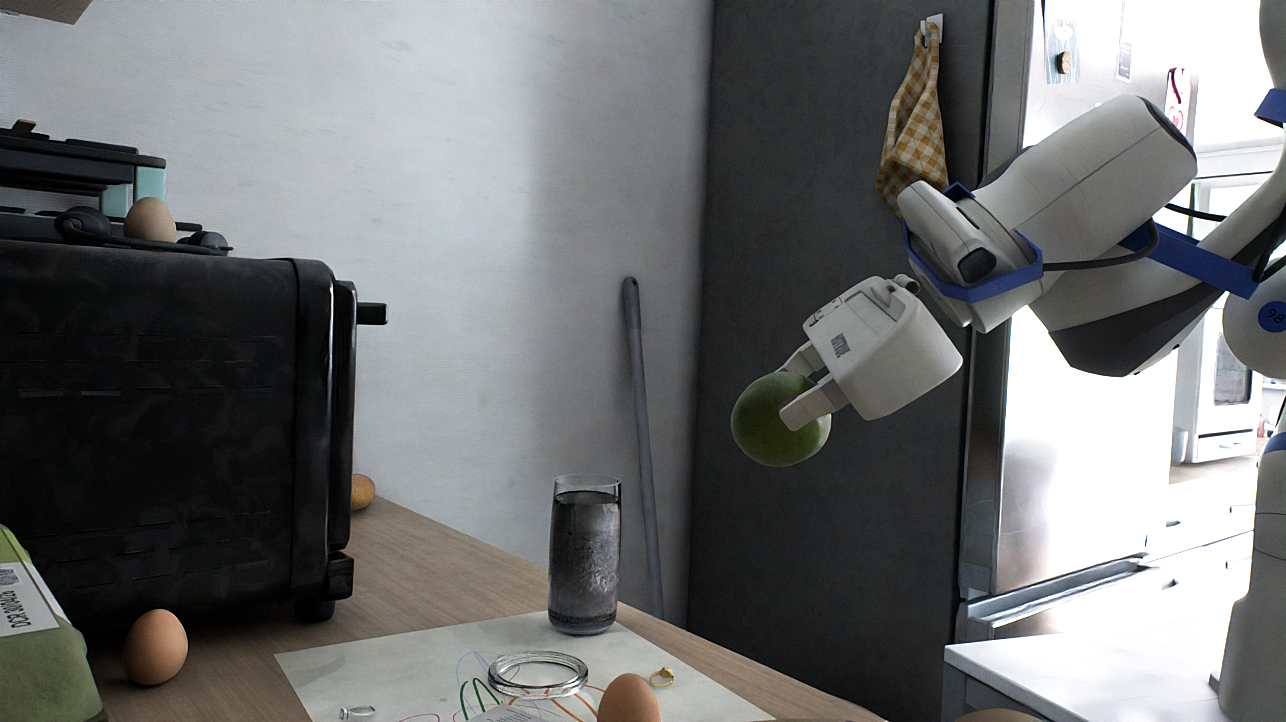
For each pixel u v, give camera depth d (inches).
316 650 30.33
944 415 54.48
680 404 71.31
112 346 27.55
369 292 54.59
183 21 47.43
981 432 52.67
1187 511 81.30
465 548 43.82
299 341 30.92
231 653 29.86
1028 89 50.79
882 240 57.92
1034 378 53.37
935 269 24.70
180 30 47.37
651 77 67.34
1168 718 30.01
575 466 65.17
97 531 27.59
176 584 29.11
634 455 68.63
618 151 65.83
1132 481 62.80
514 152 60.33
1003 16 51.85
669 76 68.44
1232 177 275.32
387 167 54.82
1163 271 25.82
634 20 66.00
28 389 26.27
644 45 66.73
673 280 70.01
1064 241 23.81
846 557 60.00
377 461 55.60
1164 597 76.21
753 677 29.62
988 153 52.45
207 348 29.22
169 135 47.32
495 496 61.09
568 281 63.75
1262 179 269.54
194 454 29.18
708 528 70.10
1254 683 29.76
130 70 46.06
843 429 60.21
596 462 66.36
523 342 61.71
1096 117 23.92
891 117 54.32
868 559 58.65
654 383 69.45
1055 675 33.16
